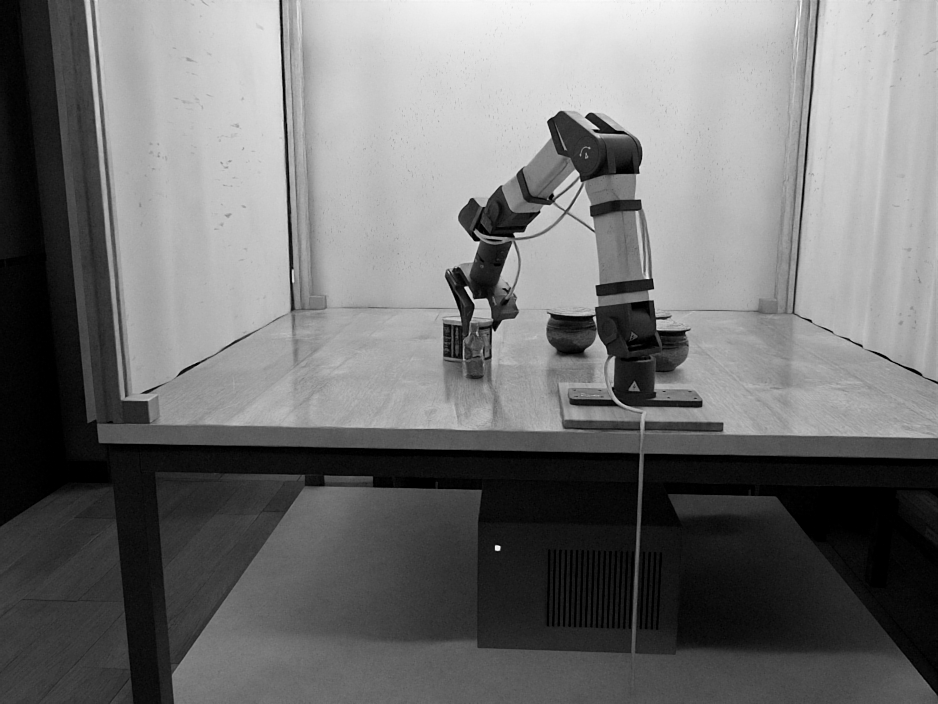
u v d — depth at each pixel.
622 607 1.522
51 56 2.780
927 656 1.950
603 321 1.264
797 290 2.203
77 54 1.124
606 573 1.510
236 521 2.729
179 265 1.546
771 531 2.075
